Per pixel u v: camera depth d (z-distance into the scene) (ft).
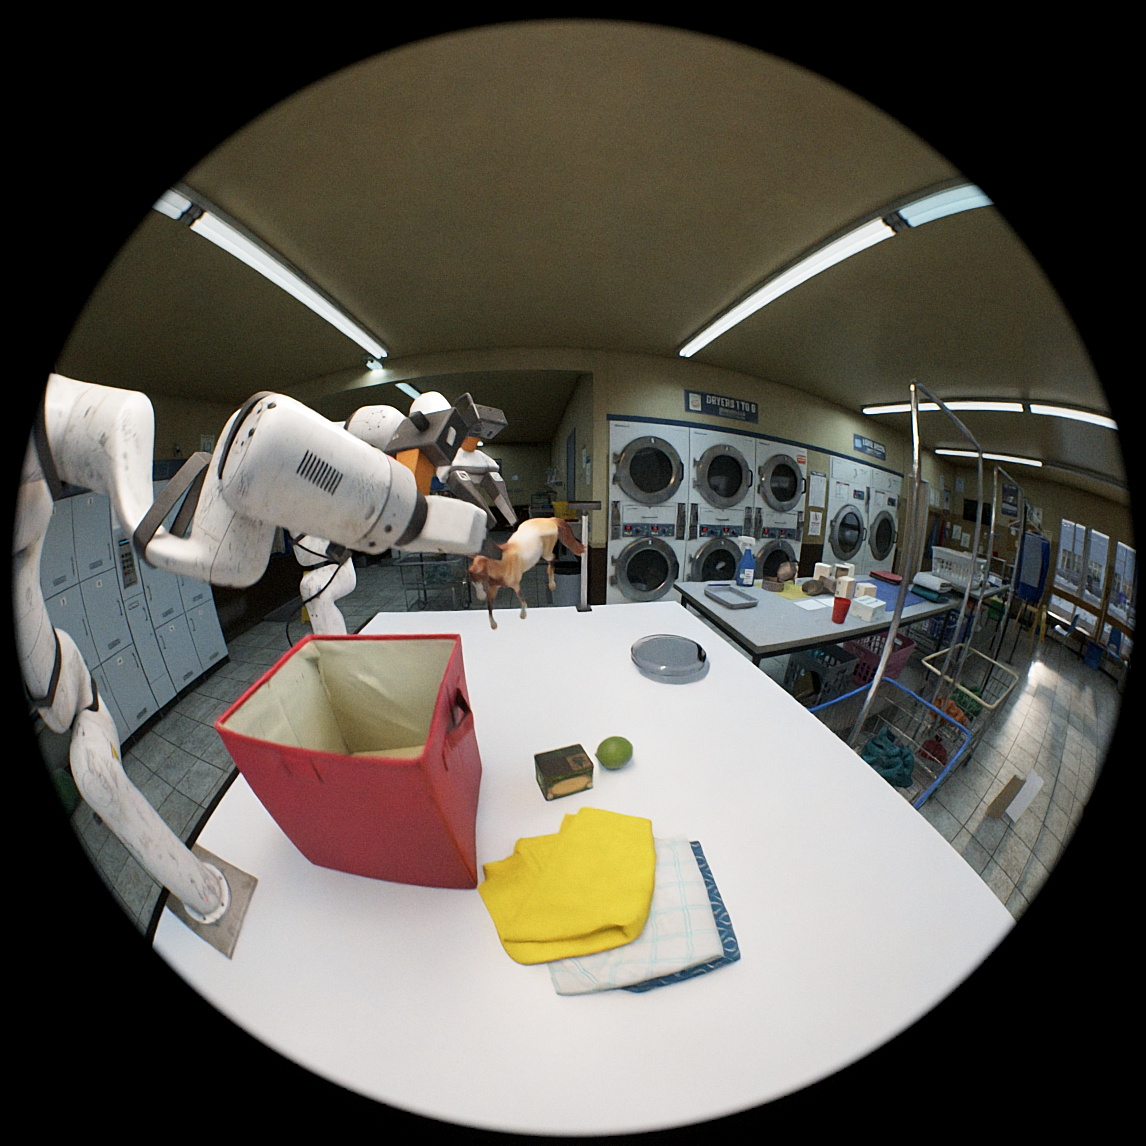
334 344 5.990
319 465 0.481
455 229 3.044
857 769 1.458
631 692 2.676
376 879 0.933
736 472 11.355
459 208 2.553
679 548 10.749
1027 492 5.765
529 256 4.097
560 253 4.045
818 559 11.638
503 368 8.644
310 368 6.907
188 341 2.405
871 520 11.566
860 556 11.953
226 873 0.511
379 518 0.664
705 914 0.776
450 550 0.935
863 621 3.692
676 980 0.533
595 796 1.641
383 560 18.811
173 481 0.358
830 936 0.515
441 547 0.902
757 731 2.060
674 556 10.652
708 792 1.596
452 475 1.561
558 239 3.622
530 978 0.606
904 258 1.541
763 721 2.157
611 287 5.232
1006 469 6.944
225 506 0.454
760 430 10.020
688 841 1.210
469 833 1.147
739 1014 0.312
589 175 2.081
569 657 3.272
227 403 6.588
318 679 1.483
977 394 3.628
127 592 2.699
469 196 2.327
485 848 1.263
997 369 2.036
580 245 3.802
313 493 0.492
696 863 1.063
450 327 6.714
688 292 5.083
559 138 1.374
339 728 1.605
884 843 0.856
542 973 0.635
